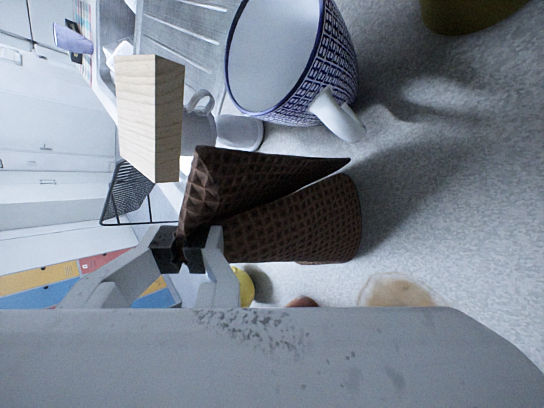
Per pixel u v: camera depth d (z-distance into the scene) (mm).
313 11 148
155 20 481
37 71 2977
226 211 120
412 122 177
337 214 155
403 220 190
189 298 2599
